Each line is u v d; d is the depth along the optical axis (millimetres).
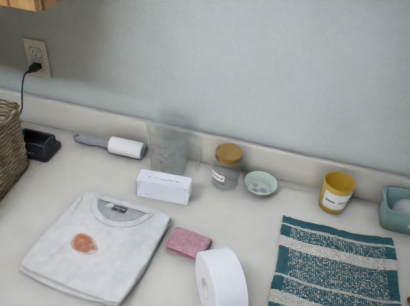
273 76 1021
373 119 1018
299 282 920
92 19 1060
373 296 905
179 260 949
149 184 1066
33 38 1145
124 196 1097
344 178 1099
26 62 1203
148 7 999
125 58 1104
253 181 1169
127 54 1095
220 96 1096
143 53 1080
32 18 1106
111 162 1200
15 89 1280
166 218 1010
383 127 1024
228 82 1065
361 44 917
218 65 1043
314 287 913
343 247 1005
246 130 1140
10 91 1275
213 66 1048
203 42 1016
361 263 974
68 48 1134
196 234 973
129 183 1137
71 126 1284
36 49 1156
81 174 1152
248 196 1129
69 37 1111
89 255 907
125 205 1025
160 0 980
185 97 1128
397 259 995
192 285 900
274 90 1043
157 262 941
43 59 1173
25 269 887
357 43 918
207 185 1152
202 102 1123
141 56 1087
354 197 1156
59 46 1138
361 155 1090
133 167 1190
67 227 964
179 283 902
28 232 982
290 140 1121
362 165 1108
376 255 993
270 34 959
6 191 1074
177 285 898
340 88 993
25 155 1126
